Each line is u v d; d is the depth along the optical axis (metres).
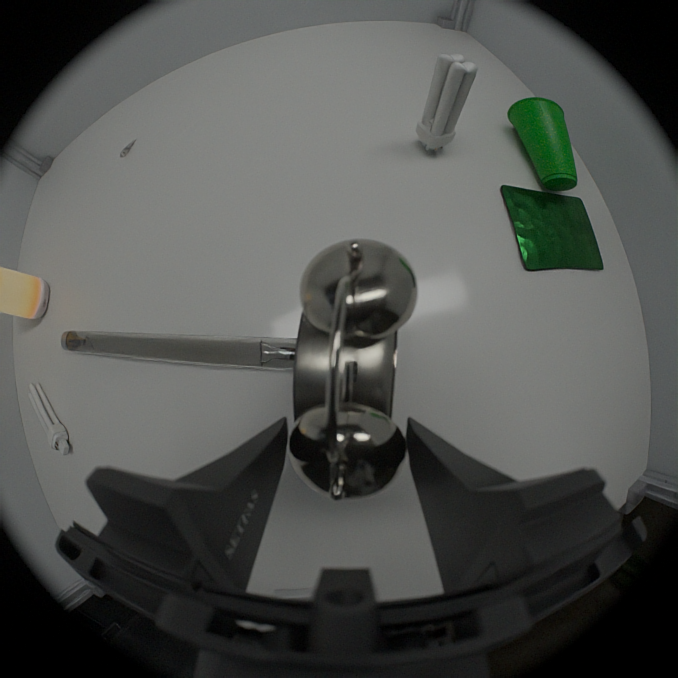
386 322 0.108
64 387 0.257
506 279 0.245
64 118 0.229
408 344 0.244
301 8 0.241
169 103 0.286
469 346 0.242
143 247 0.264
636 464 0.215
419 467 0.099
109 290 0.262
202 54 0.291
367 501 0.235
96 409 0.252
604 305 0.237
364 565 0.228
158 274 0.260
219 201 0.263
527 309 0.242
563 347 0.237
